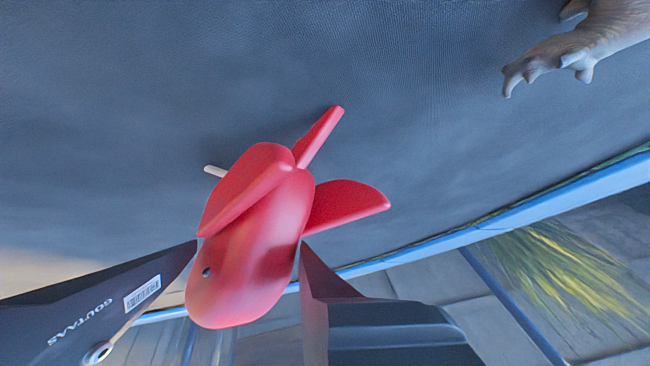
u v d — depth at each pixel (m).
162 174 0.161
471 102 0.160
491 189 0.343
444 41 0.115
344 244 0.466
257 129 0.142
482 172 0.277
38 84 0.095
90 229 0.207
